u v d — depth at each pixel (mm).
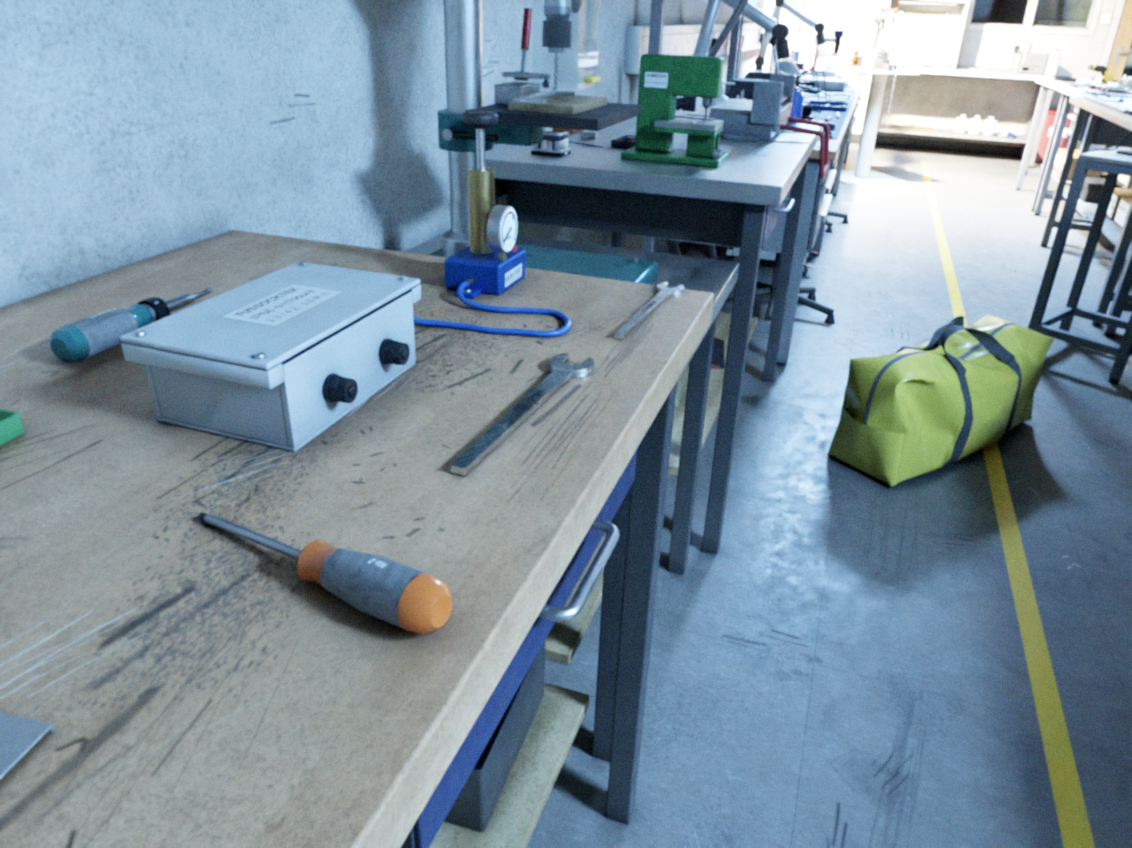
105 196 954
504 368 742
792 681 1628
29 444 592
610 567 1252
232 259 1027
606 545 655
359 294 679
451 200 1397
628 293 947
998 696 1604
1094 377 3080
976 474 2392
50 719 368
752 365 3084
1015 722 1545
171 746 357
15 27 815
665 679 1625
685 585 1893
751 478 2336
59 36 862
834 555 2014
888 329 3485
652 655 1684
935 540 2083
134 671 397
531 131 1294
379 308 667
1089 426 2700
